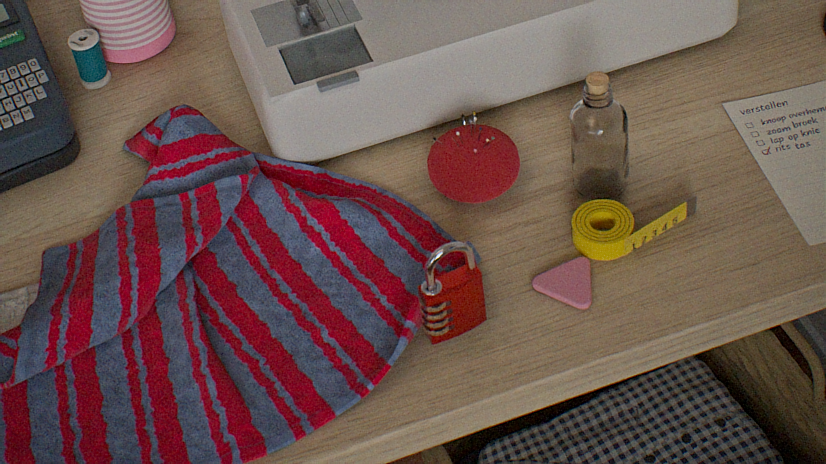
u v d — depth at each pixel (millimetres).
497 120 1086
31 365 915
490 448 1587
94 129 1128
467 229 1002
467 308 919
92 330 932
